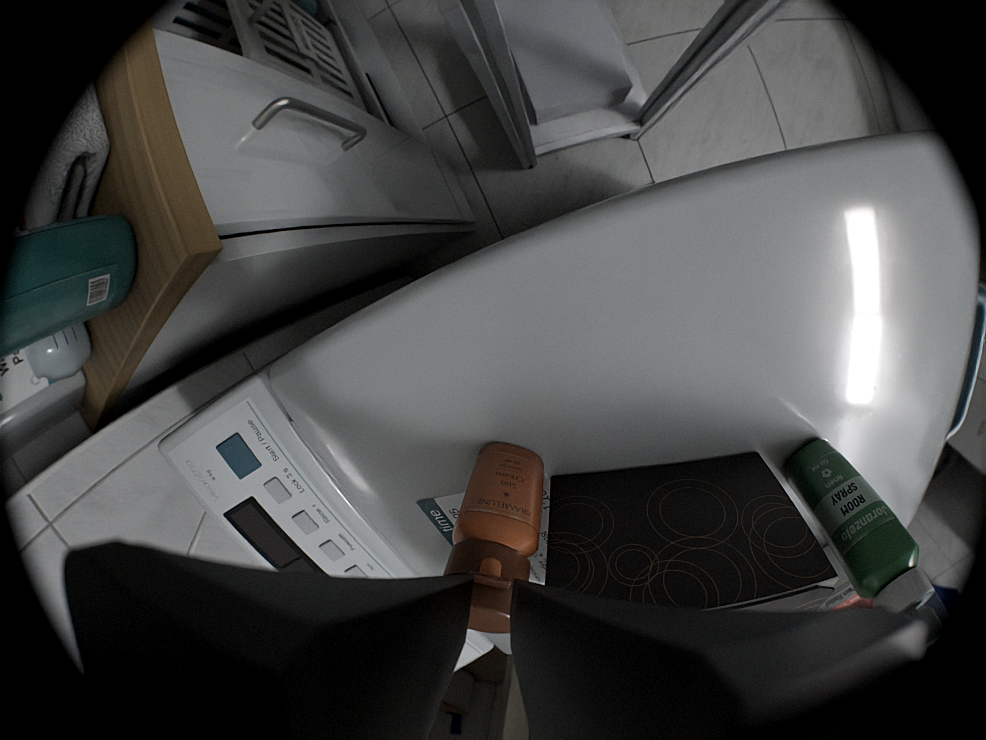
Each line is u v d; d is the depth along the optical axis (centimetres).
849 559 8.1
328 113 22.8
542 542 19.0
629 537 11.8
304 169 24.0
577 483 15.3
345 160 30.9
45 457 19.7
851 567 7.9
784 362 11.8
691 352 12.5
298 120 23.9
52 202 7.8
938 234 6.9
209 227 13.6
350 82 43.6
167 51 9.7
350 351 15.4
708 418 13.6
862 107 45.2
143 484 22.5
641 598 9.3
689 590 9.0
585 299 12.5
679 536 11.1
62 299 8.4
